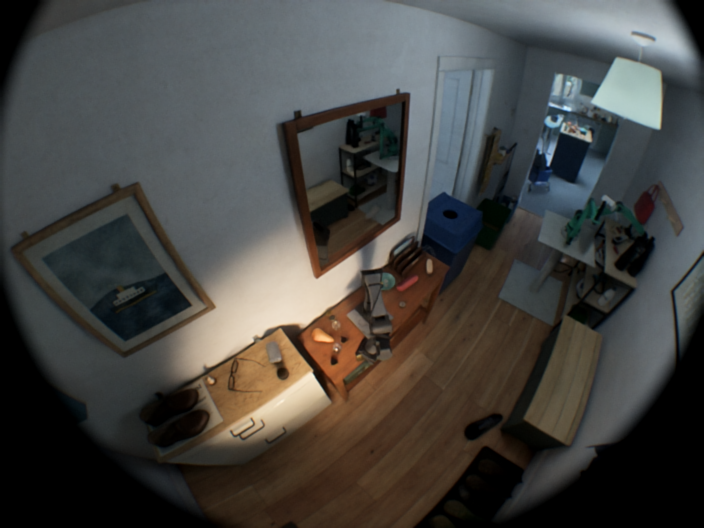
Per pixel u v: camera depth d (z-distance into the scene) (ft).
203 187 1.967
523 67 7.980
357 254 4.230
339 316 4.158
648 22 0.852
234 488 2.573
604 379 2.704
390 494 2.717
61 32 0.727
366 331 3.857
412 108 3.696
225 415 2.161
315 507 2.459
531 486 1.966
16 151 0.716
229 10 1.517
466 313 6.553
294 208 2.828
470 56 4.446
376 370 5.345
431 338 6.005
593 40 2.530
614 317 3.785
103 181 1.315
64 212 1.112
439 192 8.399
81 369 1.295
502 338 5.666
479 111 6.282
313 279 3.624
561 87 19.023
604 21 1.372
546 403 2.971
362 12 2.360
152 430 1.691
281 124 2.295
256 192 2.387
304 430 4.021
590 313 5.243
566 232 5.336
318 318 4.206
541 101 8.121
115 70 1.130
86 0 0.634
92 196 1.272
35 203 0.906
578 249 4.941
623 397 1.829
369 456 3.511
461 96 6.355
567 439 2.186
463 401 4.394
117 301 1.582
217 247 2.275
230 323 2.745
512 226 9.702
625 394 1.832
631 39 1.526
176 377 2.331
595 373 3.159
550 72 7.363
